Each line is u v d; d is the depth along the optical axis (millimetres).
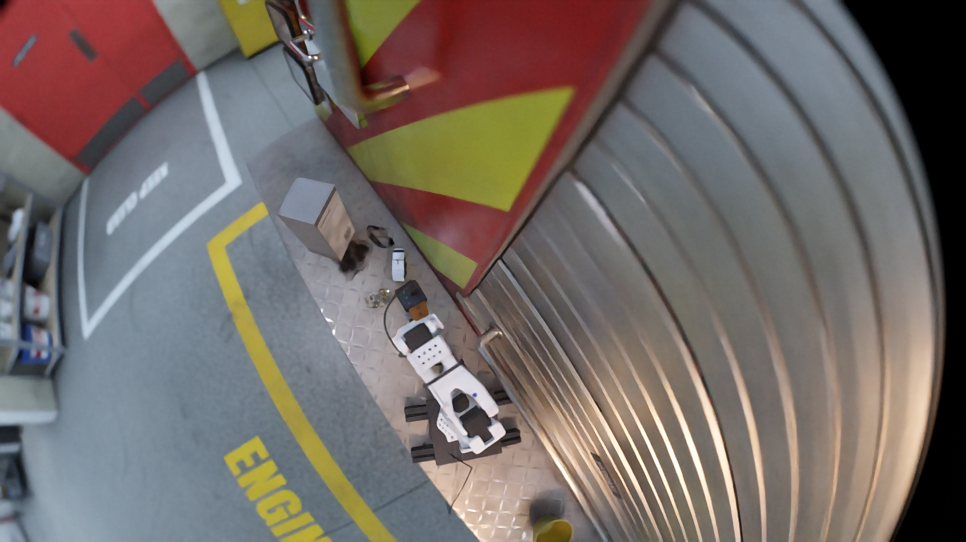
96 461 1008
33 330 838
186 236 1298
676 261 152
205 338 1199
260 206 1328
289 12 303
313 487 1091
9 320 629
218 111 1487
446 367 372
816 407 61
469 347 658
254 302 1236
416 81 241
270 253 1280
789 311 77
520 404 511
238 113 1473
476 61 161
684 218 129
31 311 879
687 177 113
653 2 50
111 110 1208
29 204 835
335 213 559
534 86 139
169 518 996
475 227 350
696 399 175
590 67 100
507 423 627
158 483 1035
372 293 677
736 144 73
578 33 88
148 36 939
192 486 1052
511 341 517
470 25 137
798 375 76
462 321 669
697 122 86
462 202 338
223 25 1367
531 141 177
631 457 327
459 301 634
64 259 1276
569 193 208
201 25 1223
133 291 1235
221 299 1236
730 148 77
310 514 1064
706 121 81
